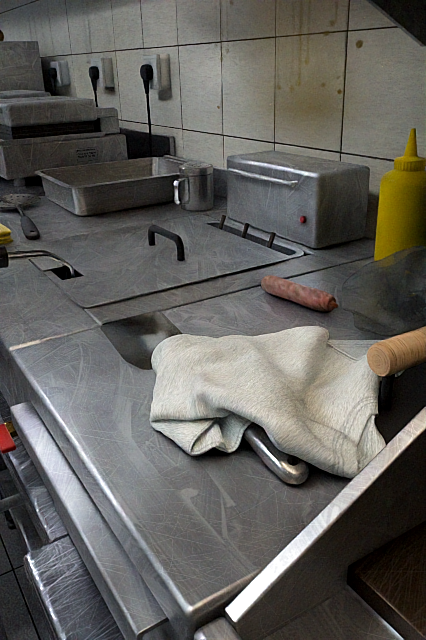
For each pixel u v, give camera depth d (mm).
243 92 1268
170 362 512
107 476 429
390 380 473
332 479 418
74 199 1154
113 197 1184
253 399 434
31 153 1476
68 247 964
